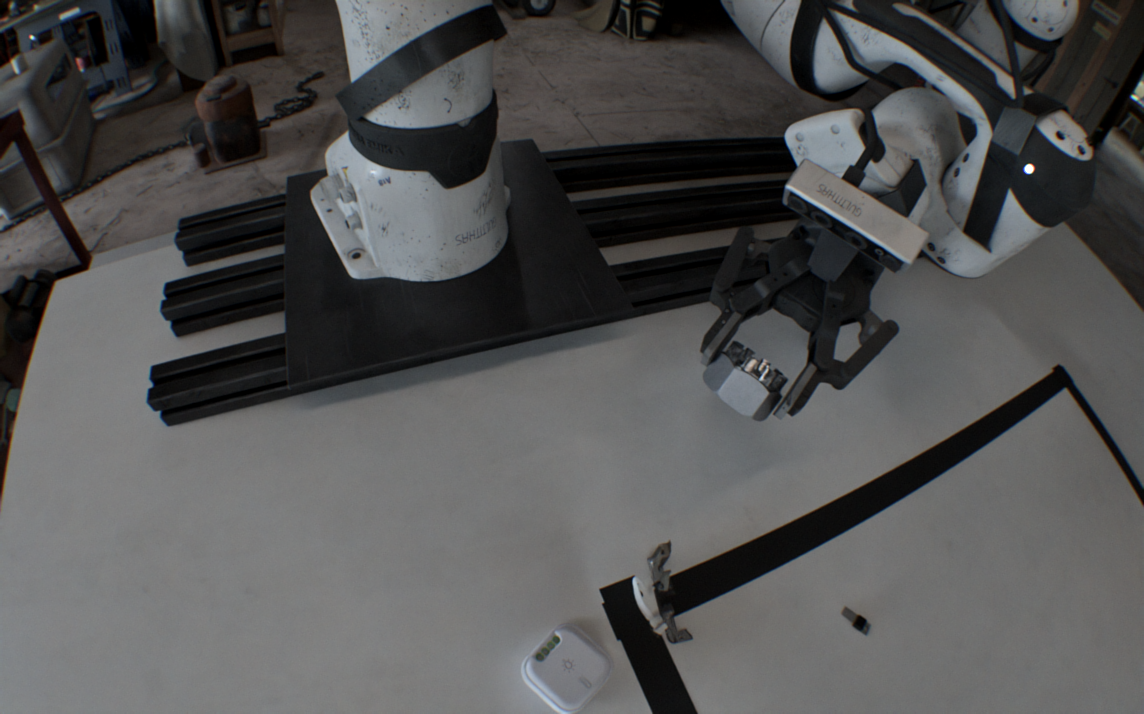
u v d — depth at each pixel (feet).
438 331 1.383
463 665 1.035
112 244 5.499
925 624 1.176
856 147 1.090
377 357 1.308
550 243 1.646
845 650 1.129
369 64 1.033
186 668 0.906
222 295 1.395
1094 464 1.574
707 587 1.205
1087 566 1.299
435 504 1.252
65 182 5.902
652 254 1.907
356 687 0.969
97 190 6.143
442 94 1.108
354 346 1.319
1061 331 2.054
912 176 1.127
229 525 1.130
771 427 1.511
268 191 6.377
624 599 1.168
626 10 10.473
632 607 1.158
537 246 1.630
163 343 1.411
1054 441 1.619
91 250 5.380
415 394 1.433
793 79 1.525
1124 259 9.384
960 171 1.157
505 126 7.891
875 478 1.442
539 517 1.268
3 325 3.567
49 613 0.871
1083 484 1.509
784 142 2.362
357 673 0.987
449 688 1.001
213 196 6.227
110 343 1.378
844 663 1.108
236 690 0.907
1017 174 0.965
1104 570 1.291
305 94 8.115
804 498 1.380
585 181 2.050
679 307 1.747
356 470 1.275
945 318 1.942
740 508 1.343
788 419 1.536
